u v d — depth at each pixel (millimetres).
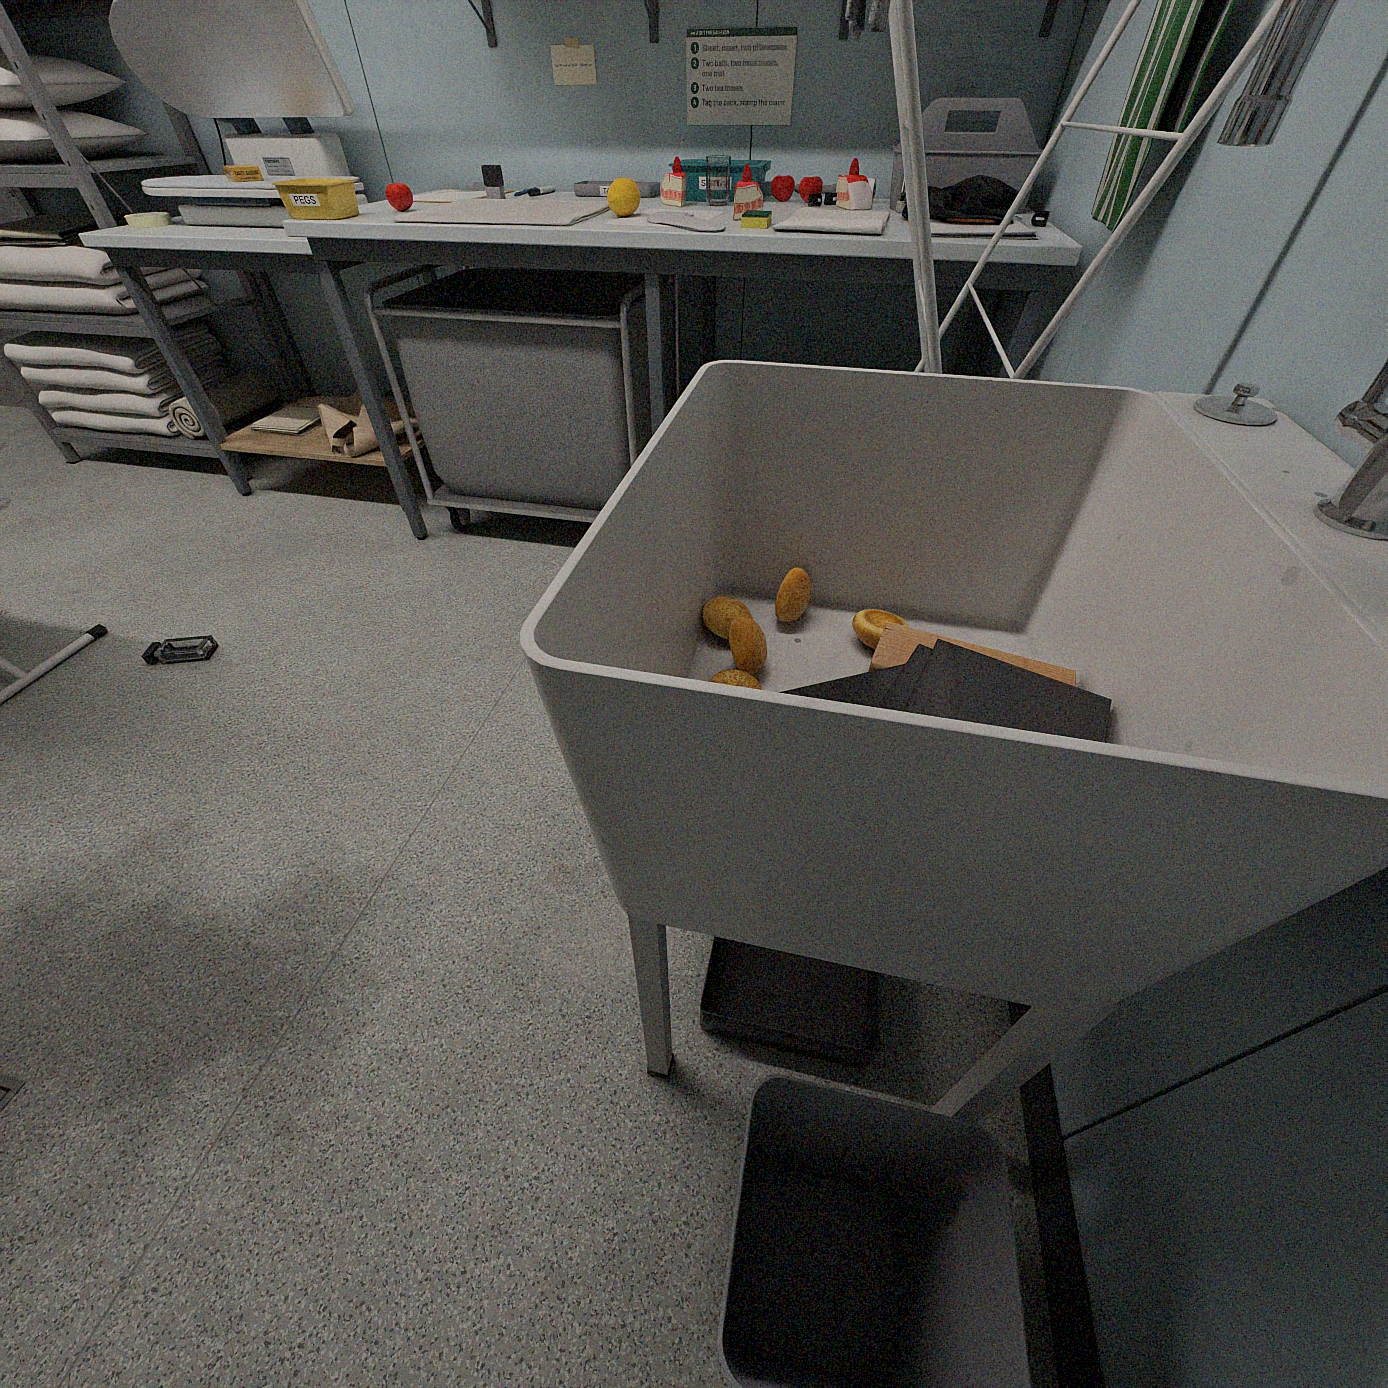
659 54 1661
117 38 1663
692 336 2130
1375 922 437
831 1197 829
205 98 1756
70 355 2202
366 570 1950
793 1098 640
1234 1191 520
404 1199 831
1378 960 431
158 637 1709
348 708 1506
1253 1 762
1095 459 692
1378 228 526
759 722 324
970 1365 546
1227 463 512
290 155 1856
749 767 355
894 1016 997
